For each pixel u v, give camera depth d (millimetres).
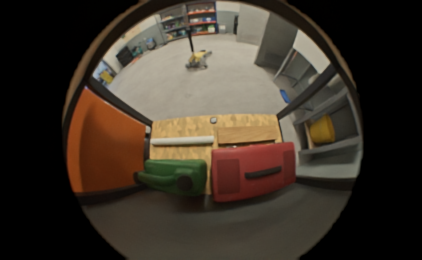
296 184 290
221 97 791
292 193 231
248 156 282
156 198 312
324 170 210
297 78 694
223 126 501
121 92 1006
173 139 452
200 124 509
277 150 280
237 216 211
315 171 289
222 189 255
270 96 789
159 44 1638
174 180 223
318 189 124
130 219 93
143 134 542
